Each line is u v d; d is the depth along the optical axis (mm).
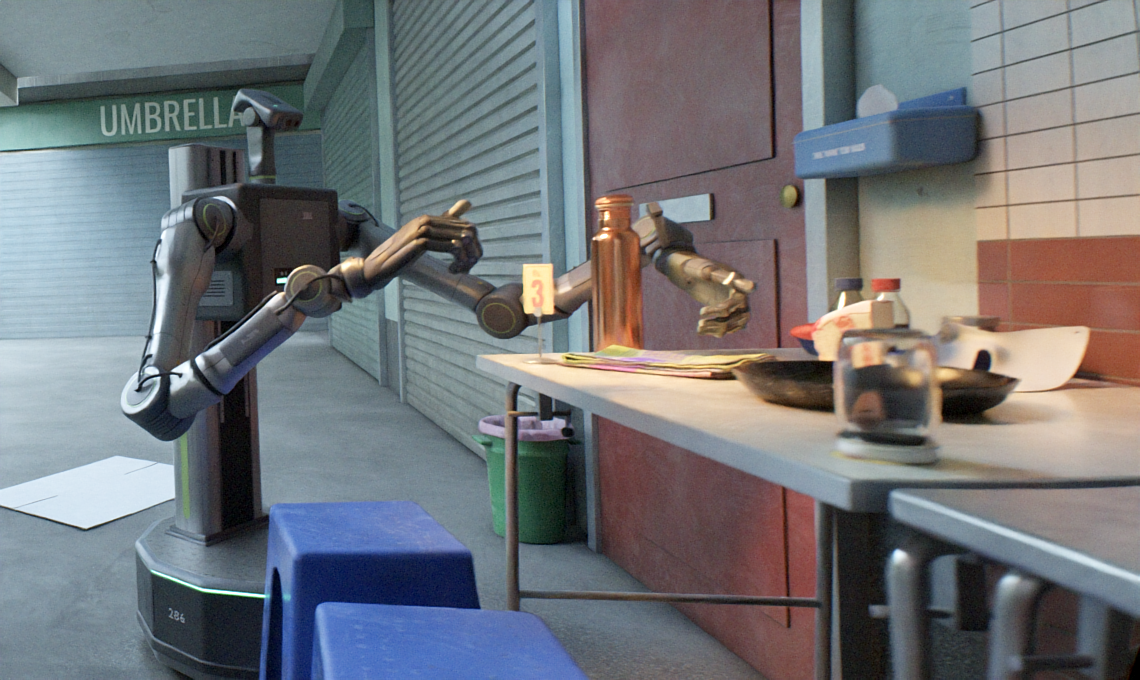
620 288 1370
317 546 1243
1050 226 1075
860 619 1416
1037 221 1093
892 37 1320
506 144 3079
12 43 8160
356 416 4629
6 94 9081
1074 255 1044
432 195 4174
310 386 5853
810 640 1515
